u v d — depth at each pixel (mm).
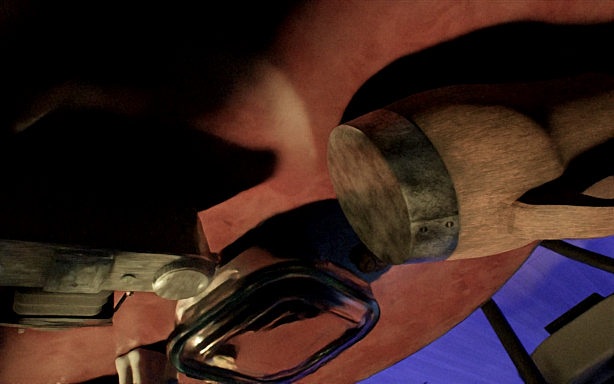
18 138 244
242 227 331
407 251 231
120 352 365
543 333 1818
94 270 207
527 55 325
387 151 217
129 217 244
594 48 342
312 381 487
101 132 257
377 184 235
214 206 312
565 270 1573
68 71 233
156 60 244
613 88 260
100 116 252
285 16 253
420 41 290
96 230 221
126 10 226
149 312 350
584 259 795
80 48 229
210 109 270
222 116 275
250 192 315
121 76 243
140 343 366
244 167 301
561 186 220
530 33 314
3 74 225
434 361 1645
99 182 272
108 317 265
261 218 332
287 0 248
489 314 836
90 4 219
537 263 1482
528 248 474
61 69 232
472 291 487
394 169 213
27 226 206
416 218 214
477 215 218
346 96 295
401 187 211
